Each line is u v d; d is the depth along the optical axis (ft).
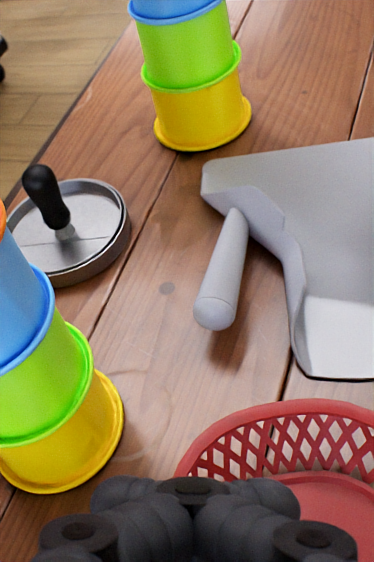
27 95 7.413
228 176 1.899
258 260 1.666
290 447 1.312
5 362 1.081
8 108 7.335
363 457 1.258
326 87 2.071
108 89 2.432
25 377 1.126
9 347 1.069
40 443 1.257
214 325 1.437
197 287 1.663
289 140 1.948
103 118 2.309
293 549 0.415
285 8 2.468
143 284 1.722
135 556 0.445
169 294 1.673
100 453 1.400
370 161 1.778
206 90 1.879
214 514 0.476
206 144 2.019
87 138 2.253
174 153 2.061
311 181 1.789
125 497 0.522
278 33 2.364
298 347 1.435
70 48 7.892
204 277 1.516
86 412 1.308
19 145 6.757
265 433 1.236
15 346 1.077
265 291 1.593
